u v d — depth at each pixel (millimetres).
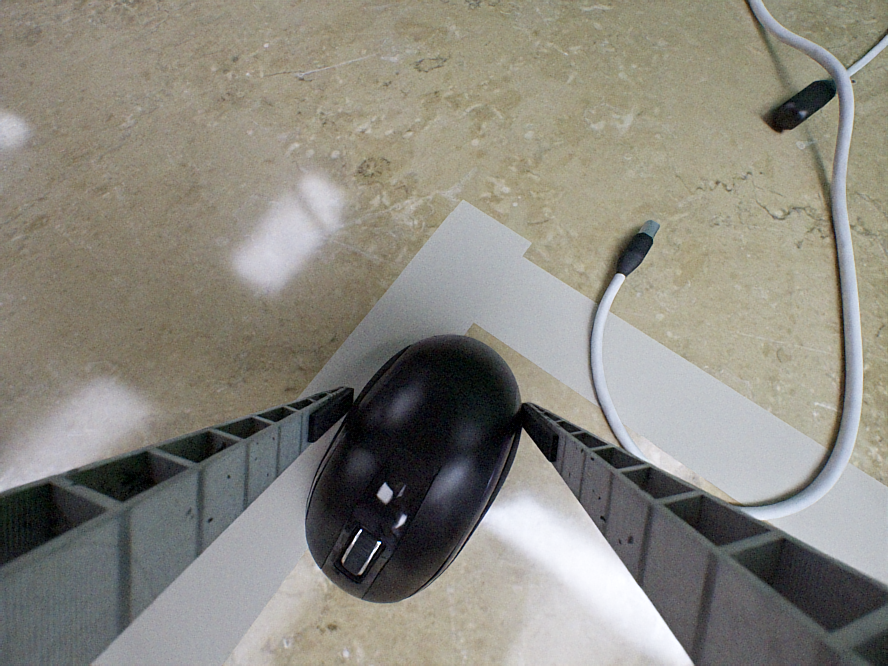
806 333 129
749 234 140
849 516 113
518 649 101
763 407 122
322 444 114
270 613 102
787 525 111
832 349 128
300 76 156
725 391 123
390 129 150
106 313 125
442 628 102
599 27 169
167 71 155
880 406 123
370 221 137
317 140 147
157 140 145
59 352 120
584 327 128
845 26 174
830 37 172
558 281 132
